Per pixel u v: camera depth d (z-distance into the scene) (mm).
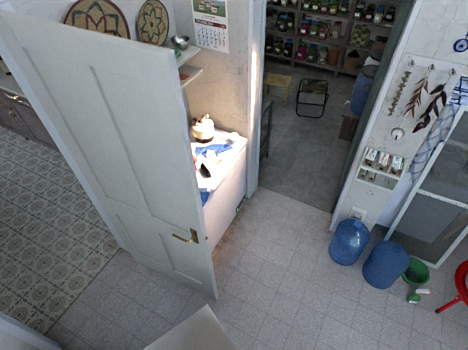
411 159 2011
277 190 3290
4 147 3782
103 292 2566
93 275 2666
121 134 1385
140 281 2627
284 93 4526
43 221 3046
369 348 2271
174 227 1822
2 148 3770
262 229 2965
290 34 4672
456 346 2275
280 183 3356
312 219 3038
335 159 3597
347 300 2506
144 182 1616
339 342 2299
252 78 2183
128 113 1249
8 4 1227
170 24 2122
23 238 2918
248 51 2037
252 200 3202
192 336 1569
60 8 1427
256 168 3034
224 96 2410
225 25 1979
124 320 2415
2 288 2594
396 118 1869
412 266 2676
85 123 1460
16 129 3694
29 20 1116
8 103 3259
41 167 3547
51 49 1159
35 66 1310
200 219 1607
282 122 4069
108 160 1624
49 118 1559
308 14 4662
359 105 3460
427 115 1702
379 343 2293
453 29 1443
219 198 2466
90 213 3107
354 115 3573
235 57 2117
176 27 2179
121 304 2498
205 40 2128
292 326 2377
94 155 1657
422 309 2454
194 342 1550
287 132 3931
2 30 1213
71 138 1605
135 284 2610
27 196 3263
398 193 2534
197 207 1520
